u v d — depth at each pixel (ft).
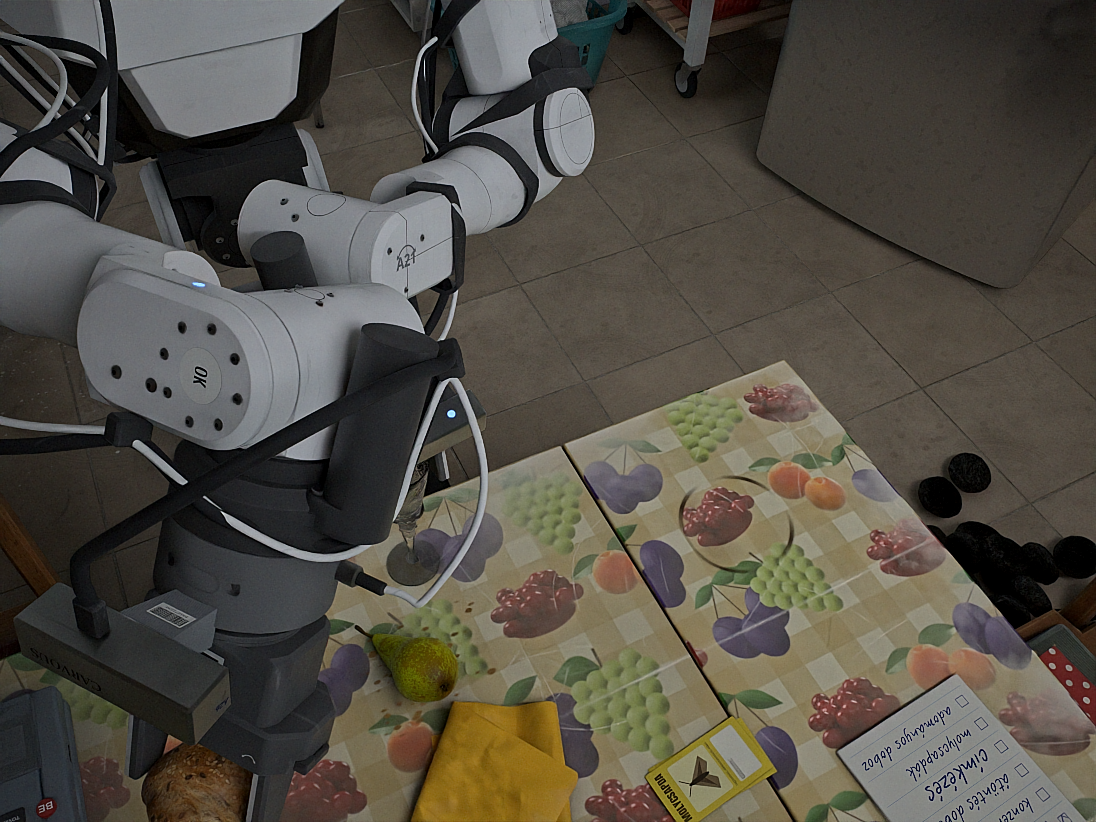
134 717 1.661
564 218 8.017
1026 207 6.912
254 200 2.153
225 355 1.268
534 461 3.432
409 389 1.344
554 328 7.226
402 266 2.100
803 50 7.413
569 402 6.783
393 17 9.903
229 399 1.277
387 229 2.030
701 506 3.337
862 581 3.173
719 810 2.701
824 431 3.563
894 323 7.375
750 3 9.130
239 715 1.541
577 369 6.981
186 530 1.420
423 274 2.186
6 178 1.721
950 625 3.084
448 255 2.260
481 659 2.958
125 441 1.347
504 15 2.590
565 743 2.805
